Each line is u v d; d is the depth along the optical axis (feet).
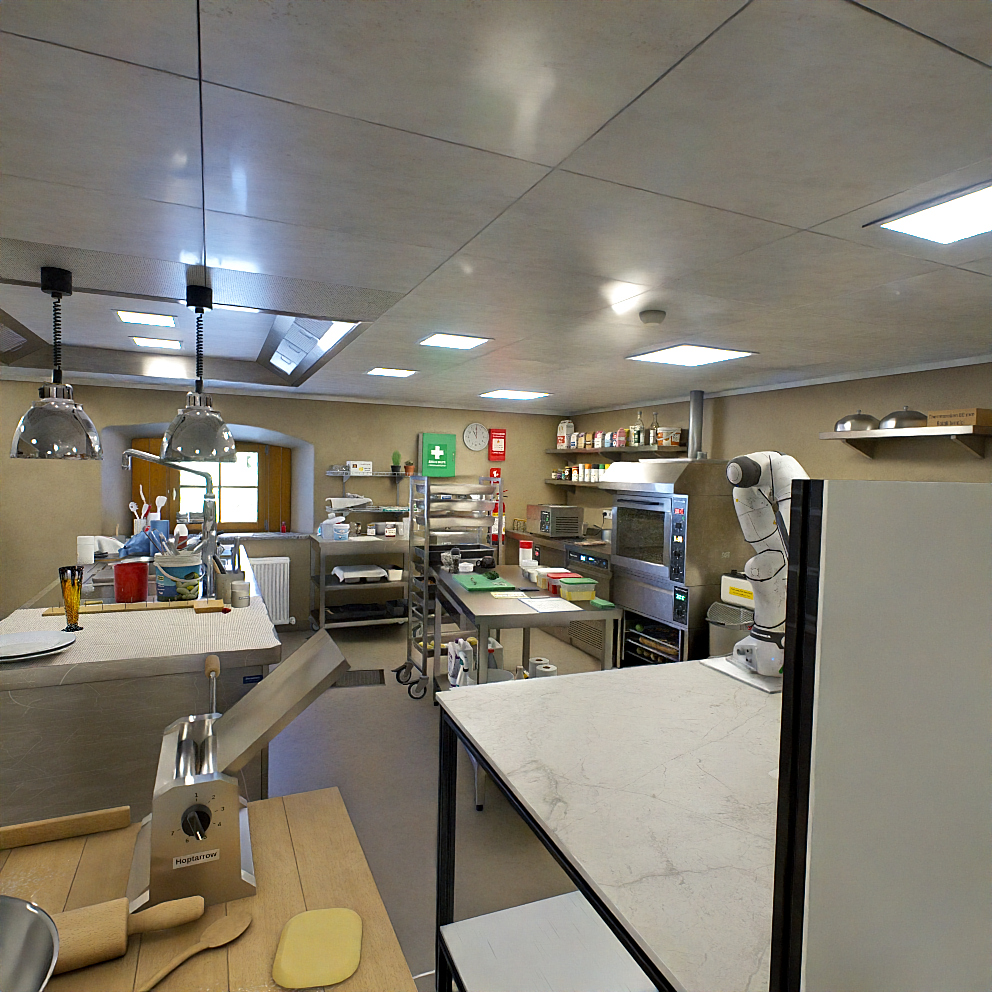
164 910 2.788
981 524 2.300
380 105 3.724
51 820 3.523
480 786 9.422
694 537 13.754
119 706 6.881
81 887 3.150
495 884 7.792
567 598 10.335
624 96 3.578
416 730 12.290
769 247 5.897
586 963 5.583
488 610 9.508
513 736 5.084
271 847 3.514
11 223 5.740
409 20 3.009
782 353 11.008
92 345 14.937
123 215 5.490
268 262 6.682
